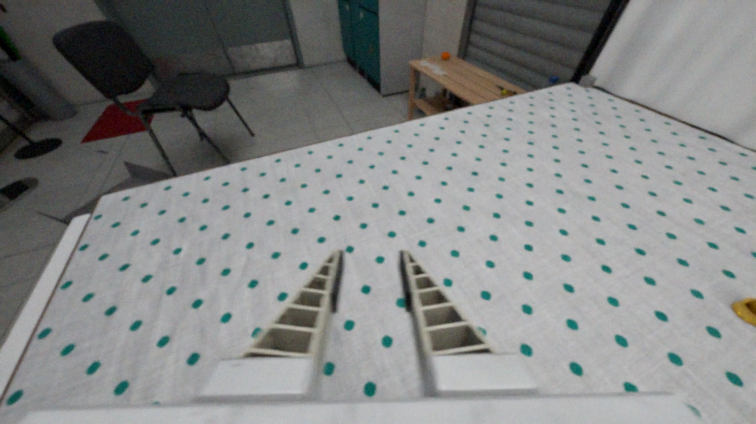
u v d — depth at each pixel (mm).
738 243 373
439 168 512
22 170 1822
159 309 330
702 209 419
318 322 83
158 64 2670
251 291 344
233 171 525
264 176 511
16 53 2023
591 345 288
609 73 721
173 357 291
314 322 92
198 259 381
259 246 394
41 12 2069
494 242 387
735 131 543
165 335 308
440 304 92
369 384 269
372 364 281
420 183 483
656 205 428
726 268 347
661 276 342
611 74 717
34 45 2174
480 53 1756
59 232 1411
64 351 299
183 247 397
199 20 2560
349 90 2609
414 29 2150
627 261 358
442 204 444
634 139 563
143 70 1528
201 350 296
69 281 362
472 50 1815
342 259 125
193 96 1454
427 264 364
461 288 338
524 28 1412
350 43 2756
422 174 501
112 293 347
